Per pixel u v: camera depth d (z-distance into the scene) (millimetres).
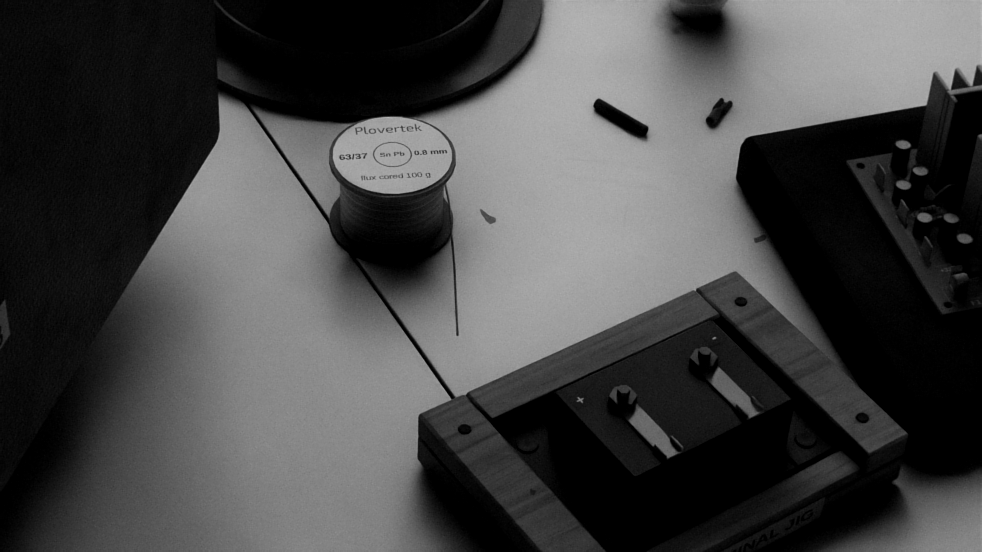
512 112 889
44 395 690
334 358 788
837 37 934
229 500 738
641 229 843
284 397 773
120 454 751
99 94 677
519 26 922
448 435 731
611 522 716
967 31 942
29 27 616
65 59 646
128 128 707
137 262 744
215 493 740
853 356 783
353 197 814
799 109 898
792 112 897
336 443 759
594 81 906
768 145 844
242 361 785
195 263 820
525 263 827
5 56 605
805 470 734
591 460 720
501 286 817
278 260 823
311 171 859
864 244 806
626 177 864
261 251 826
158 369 780
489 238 836
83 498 736
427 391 778
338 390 777
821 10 948
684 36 930
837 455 739
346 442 759
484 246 832
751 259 833
